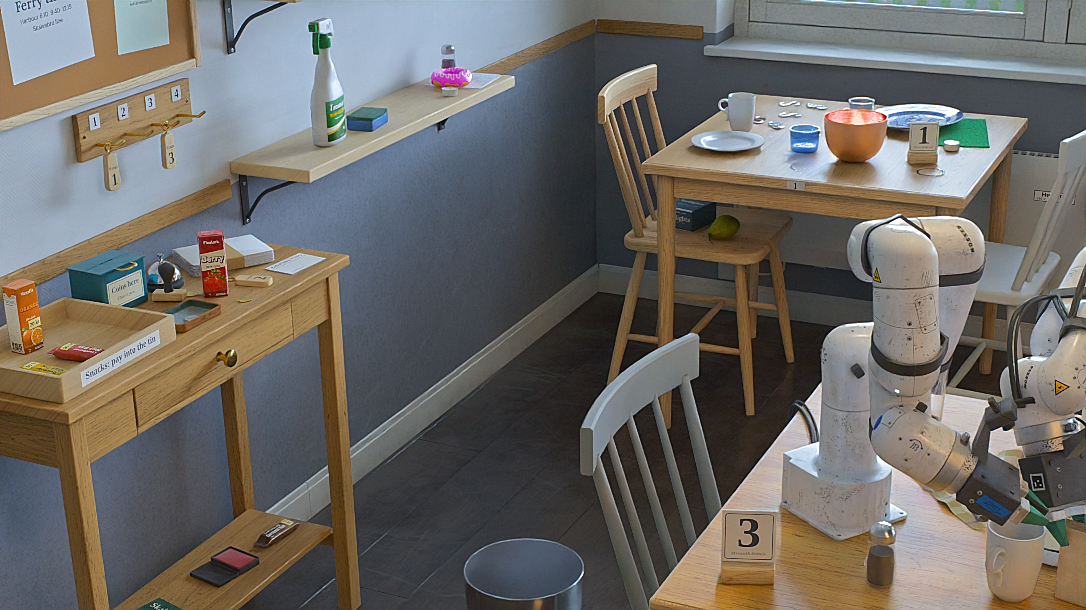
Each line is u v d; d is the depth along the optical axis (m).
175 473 3.352
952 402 2.614
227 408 3.392
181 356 2.738
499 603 2.917
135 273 2.918
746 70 4.795
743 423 4.291
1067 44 4.514
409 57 3.979
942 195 3.685
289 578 3.579
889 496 2.235
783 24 4.859
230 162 3.367
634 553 3.653
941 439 1.943
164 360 2.698
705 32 4.812
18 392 2.560
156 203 3.173
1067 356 1.976
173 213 3.210
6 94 2.751
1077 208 4.405
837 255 4.761
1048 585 2.077
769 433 4.230
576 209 5.035
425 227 4.173
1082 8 4.467
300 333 3.105
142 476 3.254
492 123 4.434
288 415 3.710
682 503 2.591
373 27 3.809
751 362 4.301
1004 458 2.339
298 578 3.578
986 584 2.082
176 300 2.945
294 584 3.554
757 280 4.782
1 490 2.892
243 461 3.436
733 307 5.063
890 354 1.933
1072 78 4.361
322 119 3.426
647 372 2.523
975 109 4.534
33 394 2.547
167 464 3.323
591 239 5.177
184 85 3.179
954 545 2.179
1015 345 2.012
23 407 2.536
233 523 3.406
